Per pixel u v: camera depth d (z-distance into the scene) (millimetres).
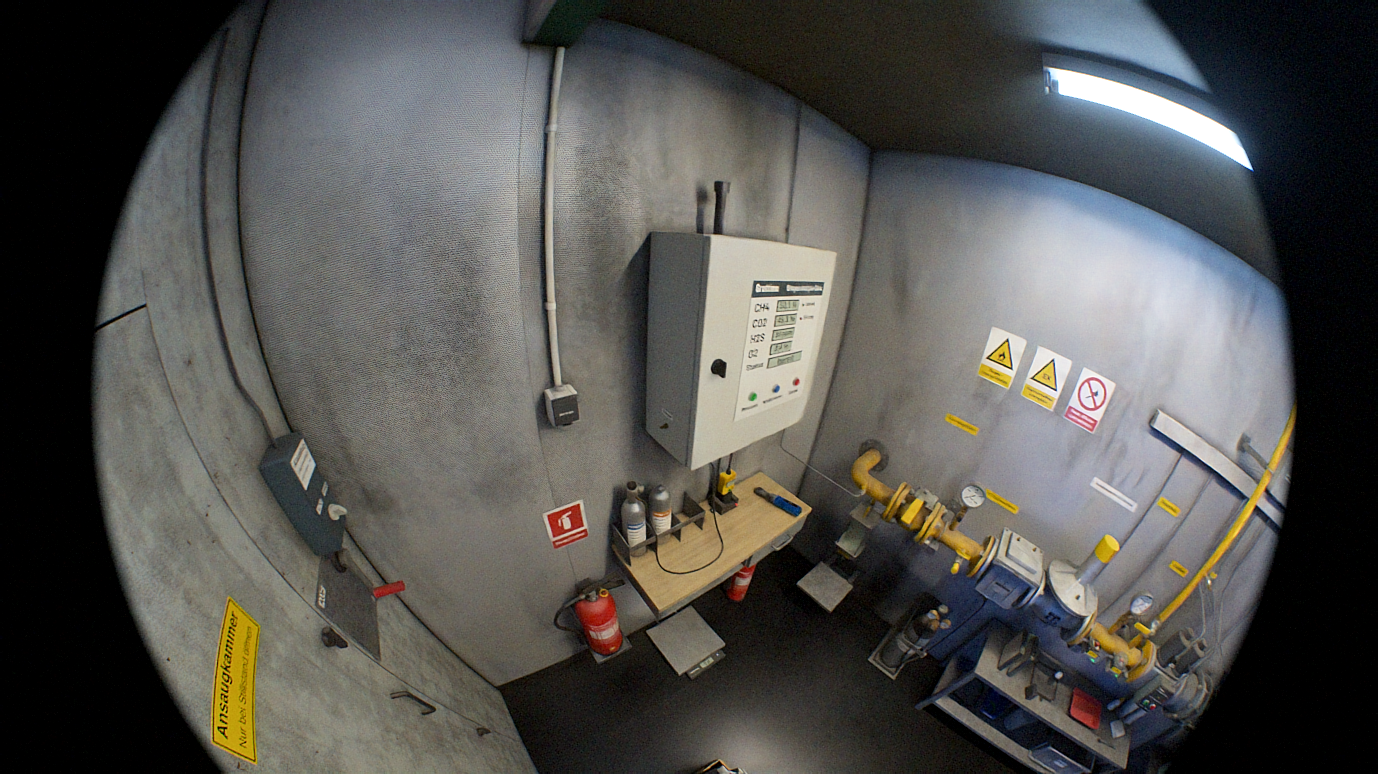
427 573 696
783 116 800
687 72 586
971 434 1105
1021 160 624
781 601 1750
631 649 1438
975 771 616
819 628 1575
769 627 1596
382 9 166
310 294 344
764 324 790
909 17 280
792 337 880
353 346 437
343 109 240
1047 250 703
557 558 987
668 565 1064
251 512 206
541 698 1115
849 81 605
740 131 749
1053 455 817
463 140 418
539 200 563
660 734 1048
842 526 1753
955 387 1134
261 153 162
